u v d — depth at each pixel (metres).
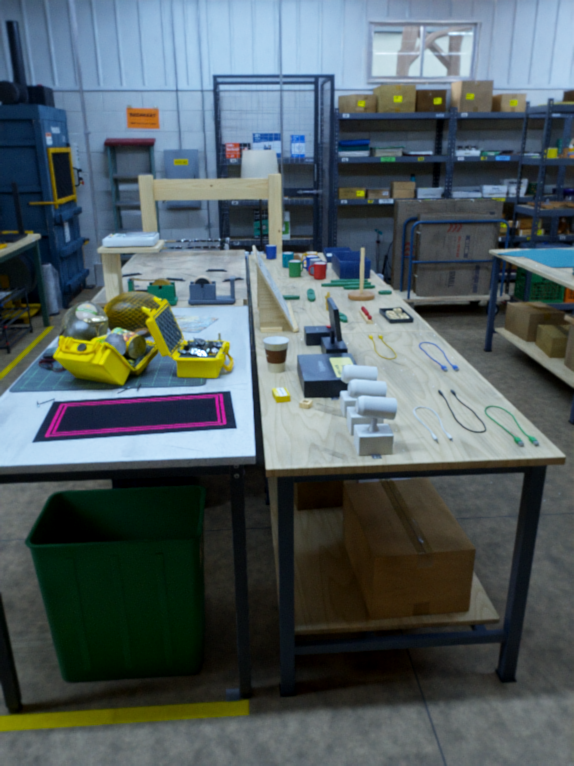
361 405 1.578
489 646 2.021
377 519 1.972
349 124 6.906
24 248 5.074
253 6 6.444
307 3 6.482
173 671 1.909
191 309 2.884
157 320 1.995
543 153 5.352
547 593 2.255
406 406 1.908
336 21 6.558
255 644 2.038
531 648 2.012
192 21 6.466
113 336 1.968
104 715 1.788
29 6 6.320
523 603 1.790
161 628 1.842
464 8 6.599
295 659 1.977
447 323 5.612
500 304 6.248
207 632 2.090
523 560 1.738
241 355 2.252
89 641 1.842
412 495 2.104
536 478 1.649
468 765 1.636
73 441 1.611
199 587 1.821
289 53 6.630
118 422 1.712
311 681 1.896
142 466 1.522
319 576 2.060
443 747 1.686
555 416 3.701
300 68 6.687
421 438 1.701
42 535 1.827
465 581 1.860
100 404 1.832
